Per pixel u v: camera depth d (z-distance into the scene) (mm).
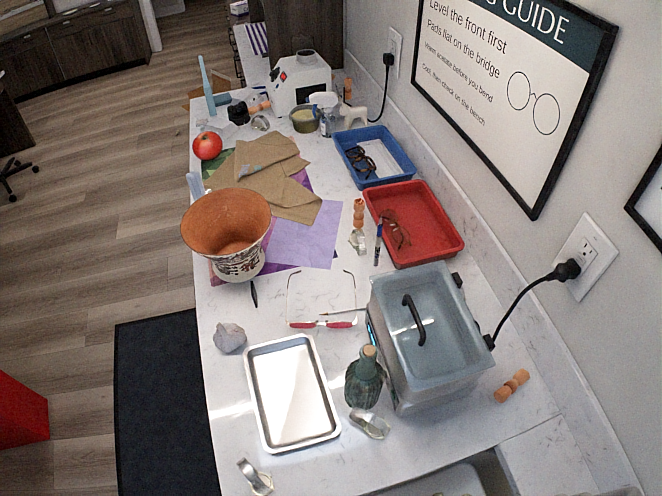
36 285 1863
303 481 540
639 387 415
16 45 2997
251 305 758
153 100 3175
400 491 651
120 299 1811
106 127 2924
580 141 461
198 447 1350
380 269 810
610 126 403
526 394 617
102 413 1421
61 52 3268
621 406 450
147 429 1386
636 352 419
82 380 1515
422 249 839
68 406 1427
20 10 2918
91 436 1349
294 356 684
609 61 372
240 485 534
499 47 561
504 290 720
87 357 1593
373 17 1037
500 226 708
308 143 1109
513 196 629
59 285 1865
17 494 1127
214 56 3762
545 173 542
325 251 843
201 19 4753
